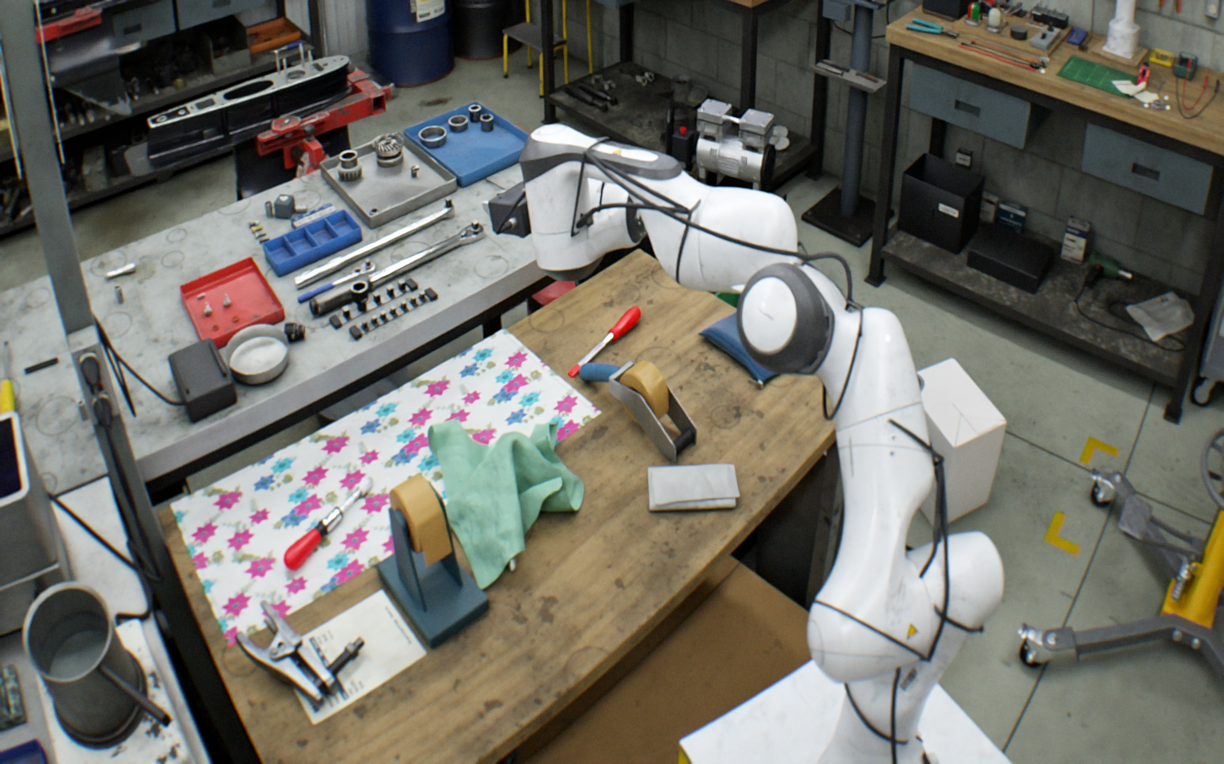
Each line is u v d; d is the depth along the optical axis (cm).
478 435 148.3
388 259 179.3
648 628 114.4
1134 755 138.6
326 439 142.6
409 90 506.1
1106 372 271.4
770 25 433.5
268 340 148.6
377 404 153.1
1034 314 285.4
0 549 74.6
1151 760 135.4
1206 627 155.3
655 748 144.4
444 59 523.4
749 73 357.2
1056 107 268.0
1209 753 129.6
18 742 61.1
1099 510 214.9
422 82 512.5
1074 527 211.4
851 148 371.1
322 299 158.7
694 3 470.2
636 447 147.6
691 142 341.8
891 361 88.6
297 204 193.1
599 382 163.5
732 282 103.3
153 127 198.3
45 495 92.6
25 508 78.4
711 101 339.0
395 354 157.3
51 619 69.4
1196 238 281.0
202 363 134.2
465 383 161.1
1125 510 180.5
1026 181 339.5
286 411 139.2
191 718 76.9
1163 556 182.4
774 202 103.4
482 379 162.5
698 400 159.0
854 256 355.4
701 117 331.3
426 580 115.0
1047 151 330.2
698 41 472.7
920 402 89.3
